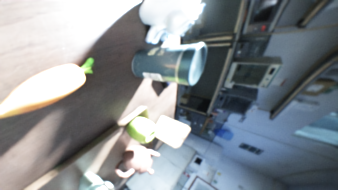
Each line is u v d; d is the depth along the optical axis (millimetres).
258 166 2195
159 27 185
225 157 2808
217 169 2520
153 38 203
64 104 159
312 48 953
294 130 1405
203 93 2377
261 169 2168
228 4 1264
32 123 140
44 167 174
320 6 737
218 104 1739
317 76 901
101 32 154
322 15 840
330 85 895
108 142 257
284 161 1713
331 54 882
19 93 90
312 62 996
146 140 242
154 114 373
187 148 2954
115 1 148
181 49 142
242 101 1716
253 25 964
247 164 2414
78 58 148
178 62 141
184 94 2279
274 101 1452
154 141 486
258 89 1431
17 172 147
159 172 2614
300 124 1320
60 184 207
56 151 179
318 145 1286
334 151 1222
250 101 1478
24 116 131
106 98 207
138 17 184
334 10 805
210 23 1557
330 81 894
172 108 473
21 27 99
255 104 1397
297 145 1458
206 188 2377
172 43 285
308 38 940
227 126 2349
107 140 252
